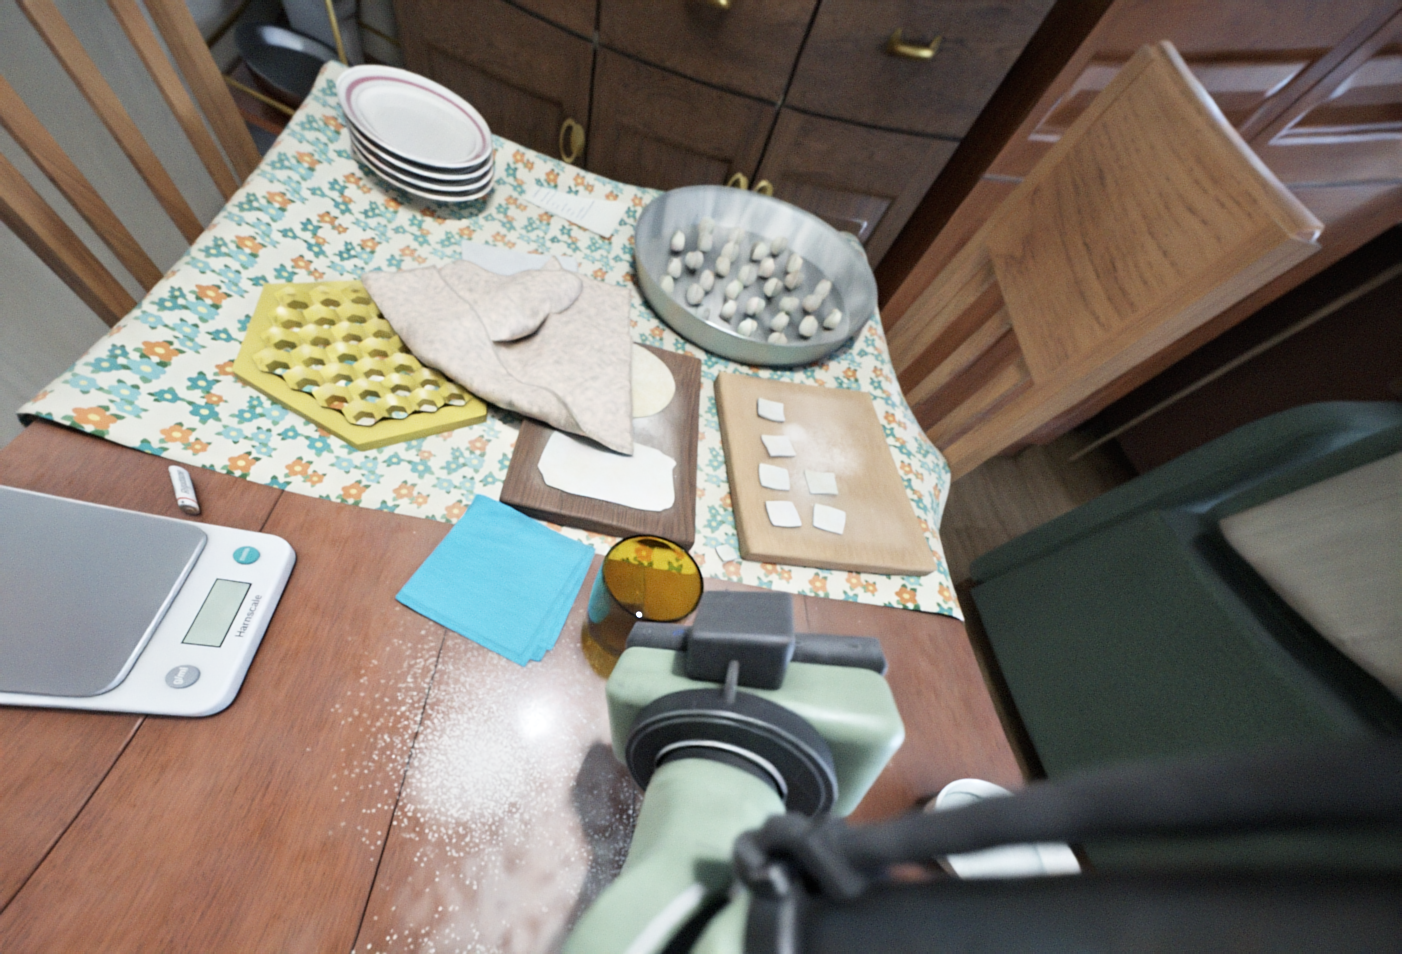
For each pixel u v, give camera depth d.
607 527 0.345
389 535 0.320
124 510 0.280
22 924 0.204
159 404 0.331
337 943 0.213
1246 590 0.962
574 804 0.259
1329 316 1.499
